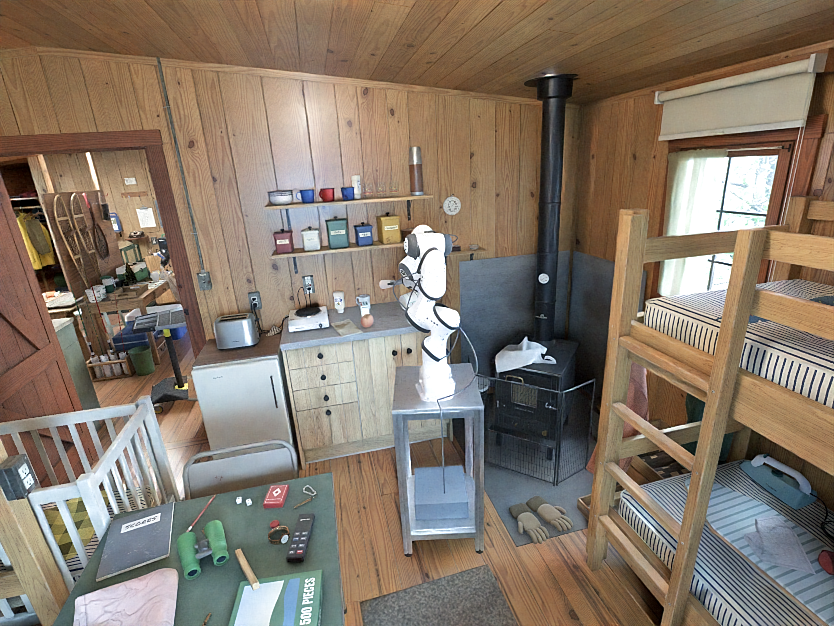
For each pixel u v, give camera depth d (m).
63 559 1.431
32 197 5.979
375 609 1.800
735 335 1.102
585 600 1.791
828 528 1.561
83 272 4.203
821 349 1.047
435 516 2.062
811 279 1.685
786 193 1.622
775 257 1.014
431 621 1.738
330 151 2.652
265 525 1.375
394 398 1.876
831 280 1.616
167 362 4.471
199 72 2.363
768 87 1.664
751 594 1.343
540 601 1.799
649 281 2.547
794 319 0.989
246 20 1.674
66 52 2.189
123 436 1.622
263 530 1.355
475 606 1.789
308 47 1.988
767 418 1.082
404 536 2.002
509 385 2.397
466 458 2.322
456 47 1.875
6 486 1.216
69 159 5.935
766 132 1.763
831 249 0.897
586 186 3.018
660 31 1.548
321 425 2.635
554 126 2.356
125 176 6.162
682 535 1.349
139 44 2.059
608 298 2.882
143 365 4.146
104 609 1.090
